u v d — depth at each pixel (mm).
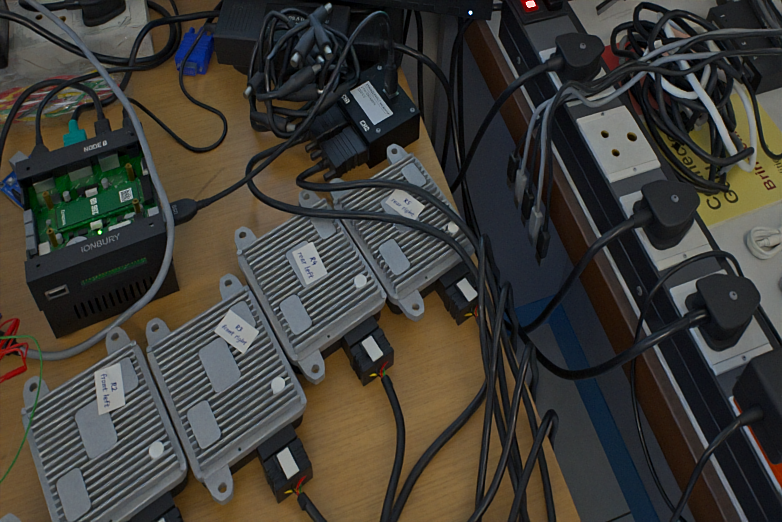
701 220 578
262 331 554
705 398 515
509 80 723
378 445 537
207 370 530
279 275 580
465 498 518
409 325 593
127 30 726
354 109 680
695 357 518
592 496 1315
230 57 720
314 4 735
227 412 513
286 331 549
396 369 571
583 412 1403
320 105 611
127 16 732
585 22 775
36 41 708
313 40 632
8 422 537
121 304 581
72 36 678
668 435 546
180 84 722
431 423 547
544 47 685
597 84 623
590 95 643
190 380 525
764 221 636
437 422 548
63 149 594
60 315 559
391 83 679
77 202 589
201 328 548
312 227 605
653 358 560
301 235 602
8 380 556
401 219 601
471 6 711
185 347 540
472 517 492
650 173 603
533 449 504
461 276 597
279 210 653
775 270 608
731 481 502
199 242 631
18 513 502
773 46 731
